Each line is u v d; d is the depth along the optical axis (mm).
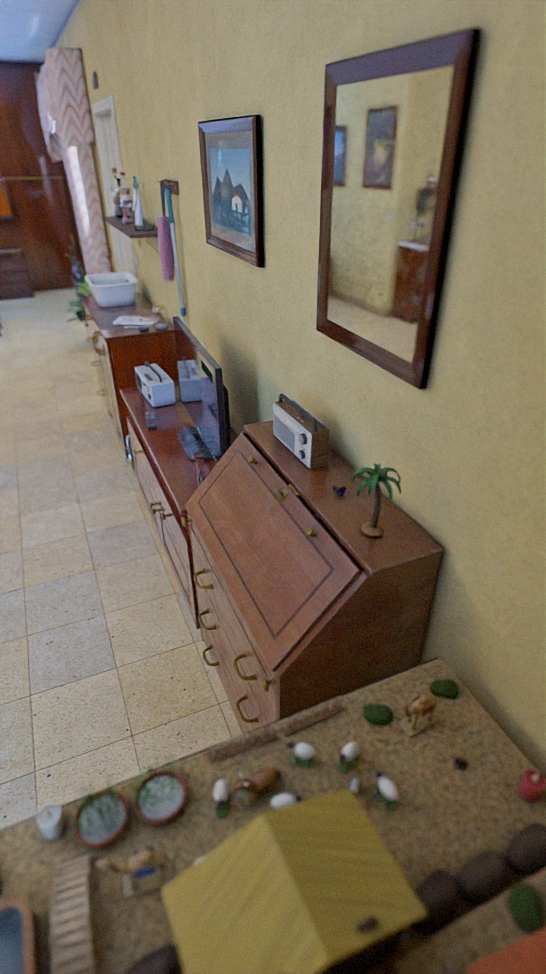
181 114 2368
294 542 1399
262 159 1731
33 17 4427
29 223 7553
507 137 885
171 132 2559
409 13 1022
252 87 1686
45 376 5049
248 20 1615
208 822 963
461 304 1062
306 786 1017
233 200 1985
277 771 1017
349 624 1270
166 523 2475
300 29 1371
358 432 1544
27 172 7263
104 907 856
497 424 1043
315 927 664
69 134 4452
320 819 801
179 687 2147
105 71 3613
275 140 1623
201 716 2038
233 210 2006
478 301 1020
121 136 3594
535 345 923
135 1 2635
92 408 4430
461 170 989
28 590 2618
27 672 2210
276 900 697
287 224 1669
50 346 5802
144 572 2726
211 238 2281
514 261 925
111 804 976
